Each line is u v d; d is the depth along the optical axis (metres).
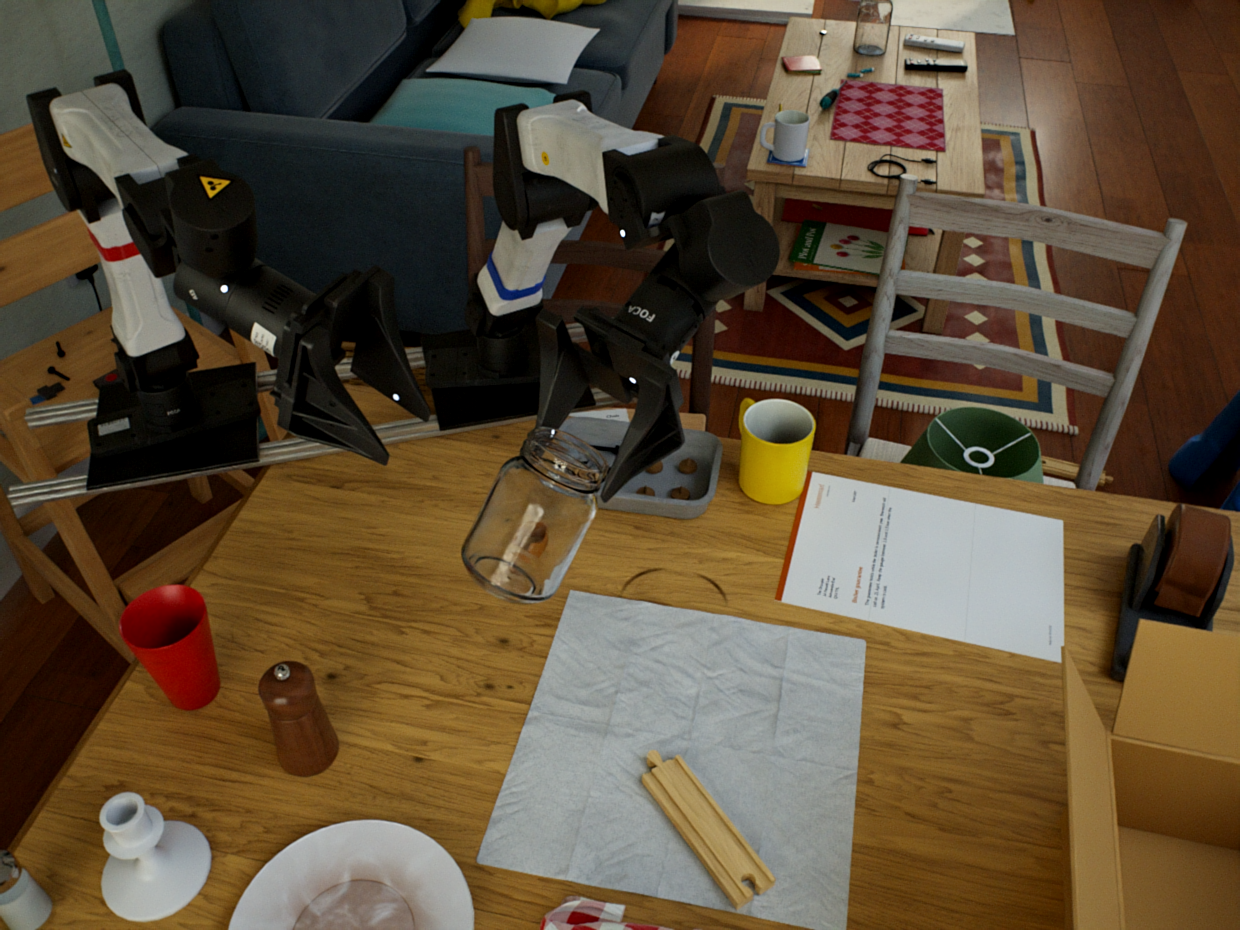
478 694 1.072
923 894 0.920
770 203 2.644
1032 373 1.680
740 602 1.159
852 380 2.632
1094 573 1.189
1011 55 4.131
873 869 0.937
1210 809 0.911
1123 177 3.415
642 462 0.852
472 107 2.523
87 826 0.965
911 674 1.090
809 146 2.659
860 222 2.954
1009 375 2.651
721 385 2.634
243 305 0.811
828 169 2.572
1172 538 1.087
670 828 0.965
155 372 1.229
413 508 1.264
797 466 1.230
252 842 0.955
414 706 1.062
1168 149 3.561
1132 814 0.941
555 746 1.027
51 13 2.050
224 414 1.332
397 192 2.297
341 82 2.669
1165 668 0.867
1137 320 1.568
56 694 1.967
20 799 1.810
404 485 1.292
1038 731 1.040
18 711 1.940
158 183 0.842
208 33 2.324
